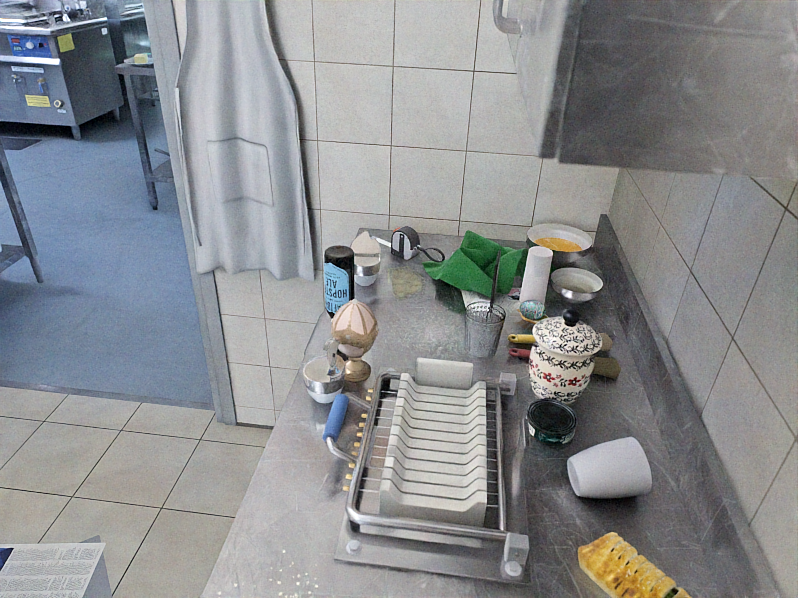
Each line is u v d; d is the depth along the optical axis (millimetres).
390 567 775
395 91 1498
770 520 712
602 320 1310
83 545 1750
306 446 957
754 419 769
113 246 3389
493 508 858
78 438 2115
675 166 507
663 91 477
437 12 1391
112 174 4369
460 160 1572
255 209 1673
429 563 779
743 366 810
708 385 910
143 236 3512
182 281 3080
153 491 1927
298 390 1074
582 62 473
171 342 2624
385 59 1461
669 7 446
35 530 1789
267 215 1663
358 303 1041
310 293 1855
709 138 492
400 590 752
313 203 1690
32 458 2028
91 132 5235
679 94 477
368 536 811
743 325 820
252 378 2074
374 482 892
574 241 1581
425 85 1482
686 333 1012
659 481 920
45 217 3691
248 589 746
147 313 2814
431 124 1531
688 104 480
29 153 4703
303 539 810
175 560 1720
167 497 1910
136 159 4669
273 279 1844
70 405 2258
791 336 704
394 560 781
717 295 908
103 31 5144
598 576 759
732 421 826
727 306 872
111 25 5464
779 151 491
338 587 752
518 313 1321
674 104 481
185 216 1759
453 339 1228
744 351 811
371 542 803
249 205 1681
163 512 1859
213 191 1658
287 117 1542
